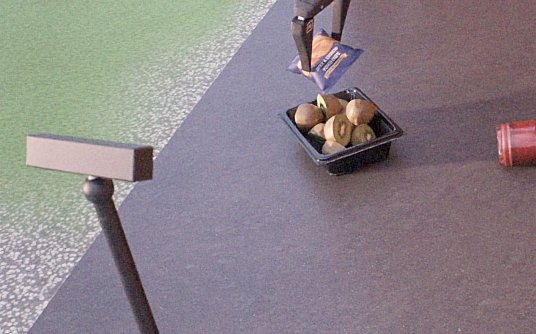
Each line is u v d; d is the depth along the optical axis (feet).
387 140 5.687
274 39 7.575
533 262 4.794
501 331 4.396
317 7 5.227
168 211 5.638
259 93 6.800
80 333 4.757
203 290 4.946
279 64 7.166
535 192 5.313
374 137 5.928
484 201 5.306
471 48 6.964
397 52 7.069
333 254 5.073
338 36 5.714
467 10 7.555
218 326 4.683
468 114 6.151
